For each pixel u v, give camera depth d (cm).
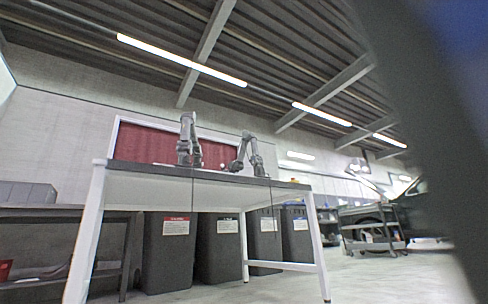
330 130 966.5
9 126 227.4
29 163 225.2
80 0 409.8
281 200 187.9
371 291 156.9
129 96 580.1
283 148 844.0
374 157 1251.2
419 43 12.9
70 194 234.1
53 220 210.0
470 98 10.6
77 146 254.0
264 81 640.9
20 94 242.7
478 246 9.6
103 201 142.8
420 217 381.7
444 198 10.9
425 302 126.2
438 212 11.0
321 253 147.8
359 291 158.9
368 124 939.6
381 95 14.5
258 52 538.9
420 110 12.4
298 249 292.3
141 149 210.7
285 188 151.0
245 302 149.5
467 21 11.4
